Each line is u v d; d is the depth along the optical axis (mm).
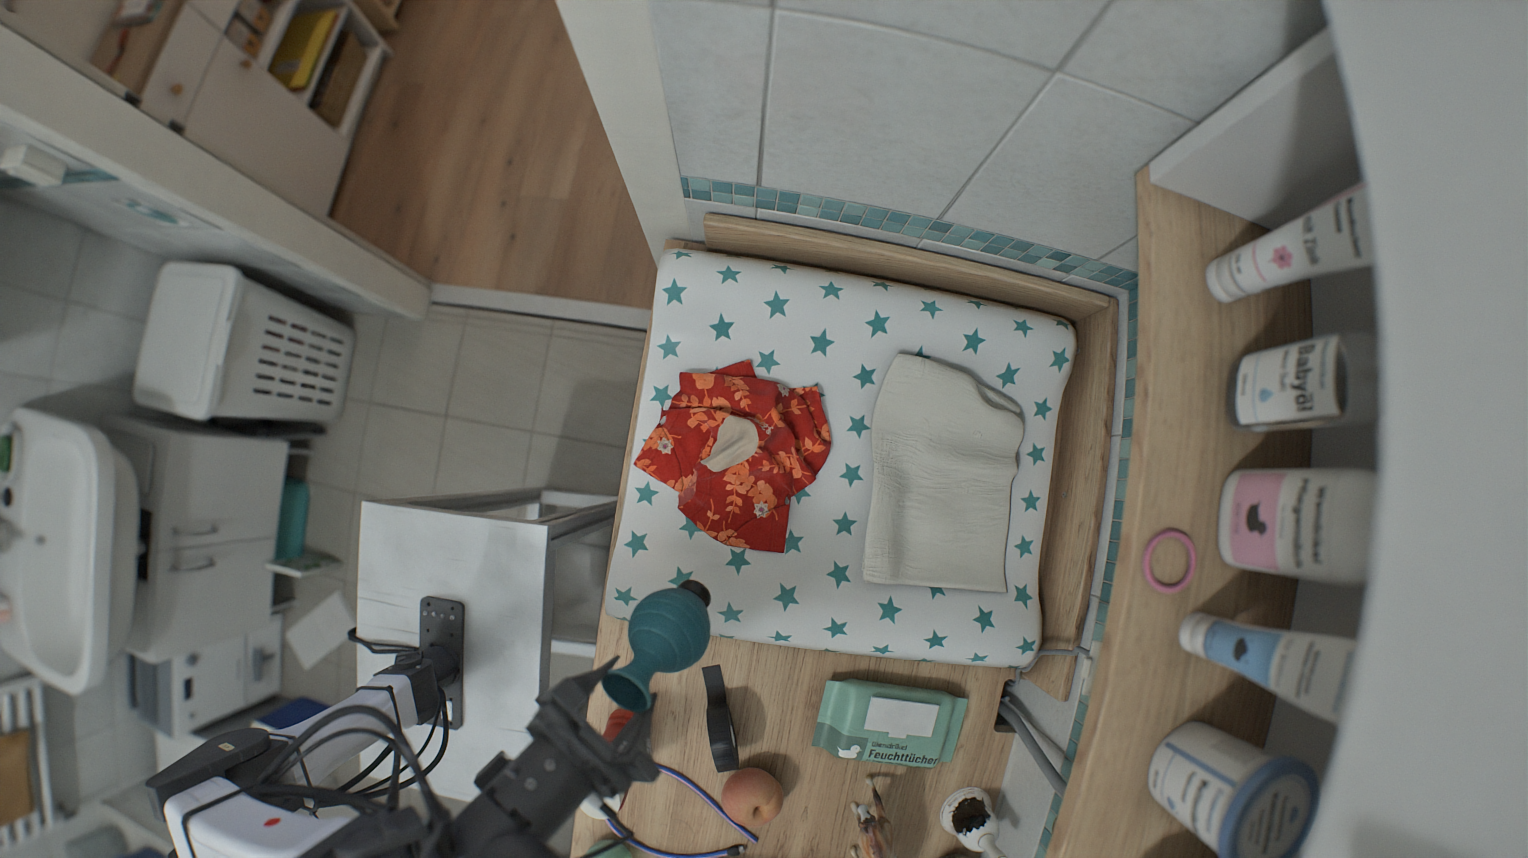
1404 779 98
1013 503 680
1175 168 311
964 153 434
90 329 965
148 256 1096
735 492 671
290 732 422
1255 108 233
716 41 355
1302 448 324
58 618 832
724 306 660
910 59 338
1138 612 318
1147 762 311
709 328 682
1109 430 613
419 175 1679
